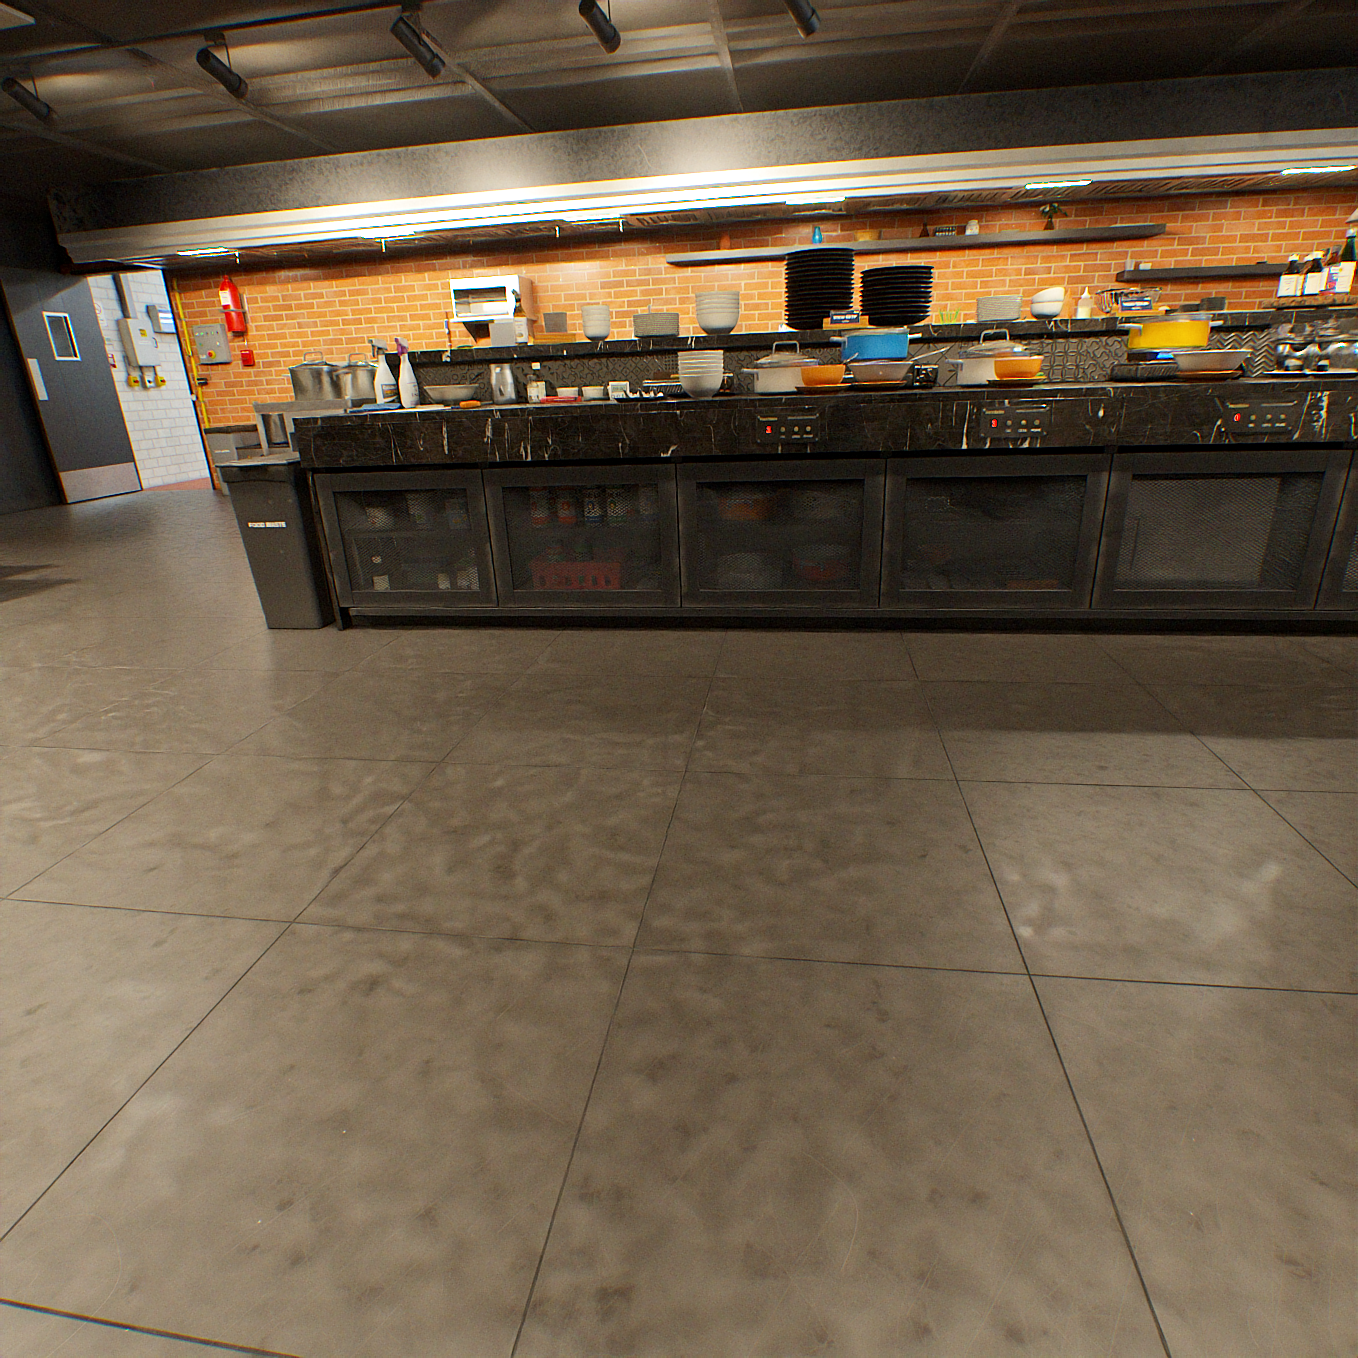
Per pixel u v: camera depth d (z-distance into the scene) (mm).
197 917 1353
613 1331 732
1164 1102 936
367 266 6912
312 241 6340
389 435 2644
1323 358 2335
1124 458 2352
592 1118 952
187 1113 977
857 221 6225
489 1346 724
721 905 1331
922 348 2912
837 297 3014
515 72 4271
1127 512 2413
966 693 2150
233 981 1200
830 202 5731
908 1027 1065
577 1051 1050
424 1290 773
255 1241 823
